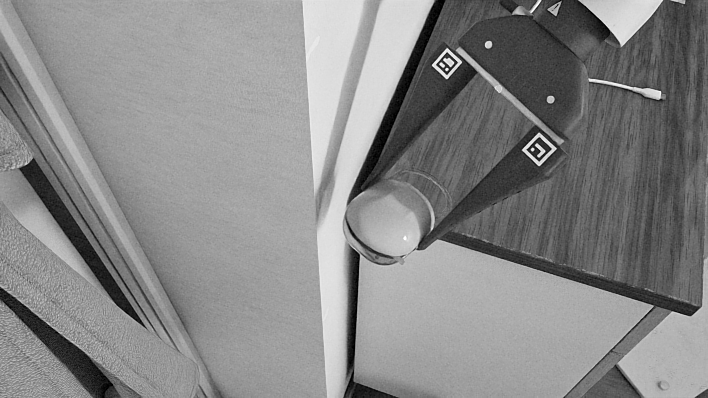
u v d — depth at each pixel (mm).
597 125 722
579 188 670
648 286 605
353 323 1036
